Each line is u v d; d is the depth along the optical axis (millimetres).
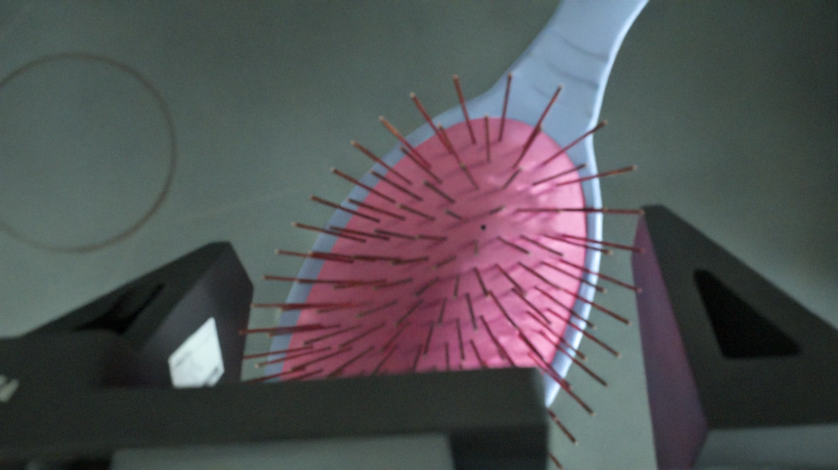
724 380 101
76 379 86
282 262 249
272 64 254
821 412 96
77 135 248
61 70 249
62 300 243
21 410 84
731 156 262
